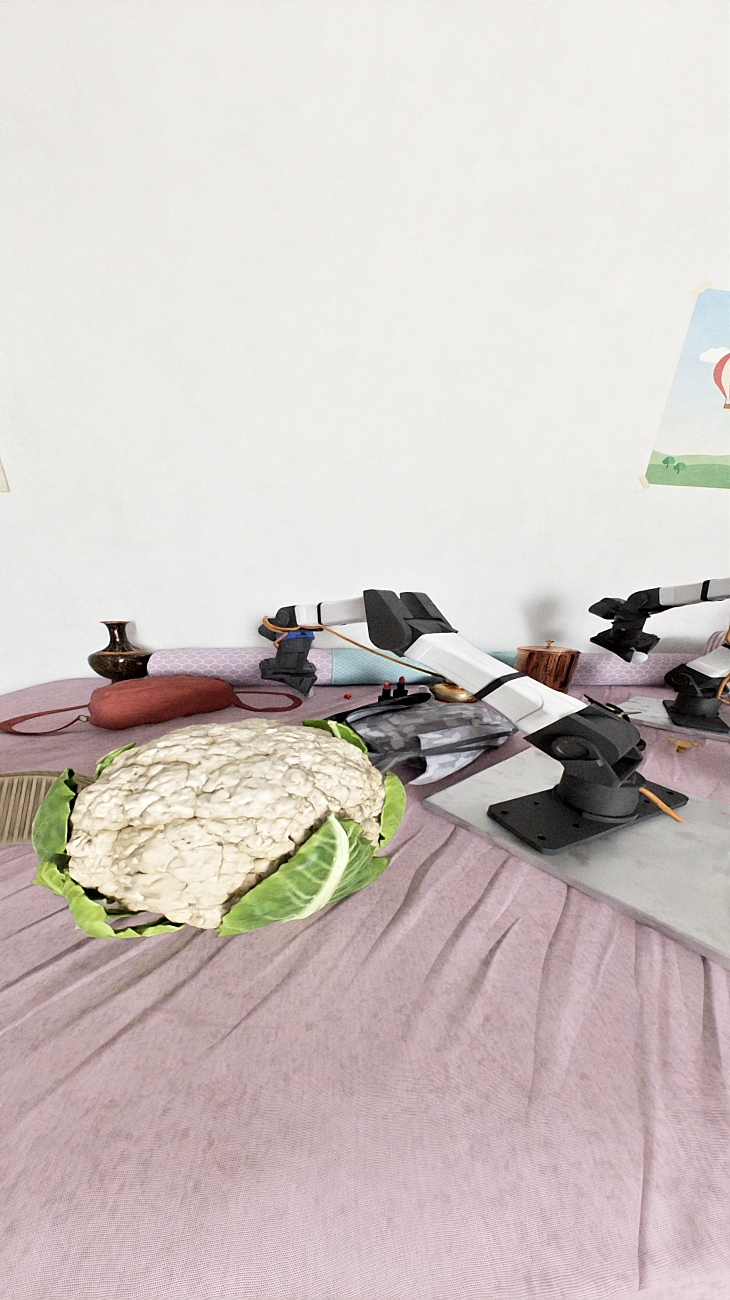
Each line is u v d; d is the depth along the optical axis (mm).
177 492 819
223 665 799
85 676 961
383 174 660
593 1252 115
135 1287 106
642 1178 128
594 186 699
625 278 761
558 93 645
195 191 641
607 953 210
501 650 1078
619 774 313
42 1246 111
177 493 820
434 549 937
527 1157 131
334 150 641
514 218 704
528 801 345
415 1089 148
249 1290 106
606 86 649
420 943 212
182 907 162
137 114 599
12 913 226
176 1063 155
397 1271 110
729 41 645
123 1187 122
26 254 647
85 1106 141
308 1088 148
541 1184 126
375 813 227
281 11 575
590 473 908
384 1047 162
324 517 876
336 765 212
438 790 394
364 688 874
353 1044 163
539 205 701
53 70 572
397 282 721
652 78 652
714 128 687
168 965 197
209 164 630
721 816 339
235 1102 143
